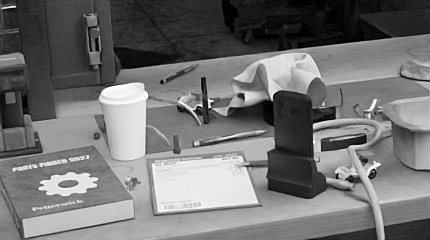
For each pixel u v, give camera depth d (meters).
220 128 1.870
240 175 1.651
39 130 1.914
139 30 6.403
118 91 1.756
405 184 1.590
